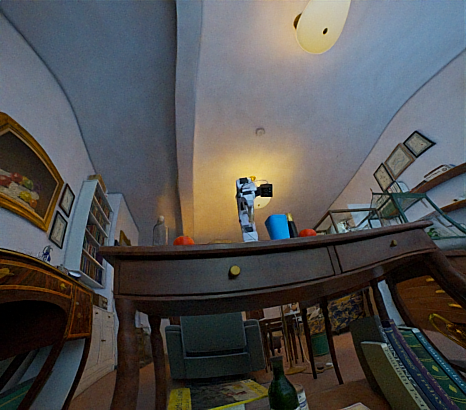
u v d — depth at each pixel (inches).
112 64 65.32
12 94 51.54
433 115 83.09
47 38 57.38
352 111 100.34
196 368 53.46
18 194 50.28
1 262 30.83
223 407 15.12
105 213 118.01
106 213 119.66
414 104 89.77
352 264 21.37
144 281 17.92
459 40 75.41
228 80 84.01
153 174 128.96
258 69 79.90
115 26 55.69
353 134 116.12
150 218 170.50
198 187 145.68
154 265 18.96
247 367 55.39
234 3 54.72
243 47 69.61
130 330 15.37
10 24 55.88
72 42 57.92
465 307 35.04
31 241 54.76
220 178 140.78
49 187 64.67
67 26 55.39
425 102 85.75
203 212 172.58
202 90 87.00
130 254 18.32
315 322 135.03
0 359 40.77
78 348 56.98
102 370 68.14
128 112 89.05
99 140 98.39
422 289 70.84
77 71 64.43
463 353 53.63
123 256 18.52
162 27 57.81
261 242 20.61
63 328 44.13
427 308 69.69
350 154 132.26
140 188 138.03
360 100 93.01
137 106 87.51
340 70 78.16
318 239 21.56
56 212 70.41
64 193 76.67
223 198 159.93
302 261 21.05
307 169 142.55
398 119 98.75
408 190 96.93
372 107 96.53
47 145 62.40
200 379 54.79
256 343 60.94
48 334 43.06
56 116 66.13
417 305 72.69
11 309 45.40
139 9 53.30
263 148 122.60
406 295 77.06
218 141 114.57
